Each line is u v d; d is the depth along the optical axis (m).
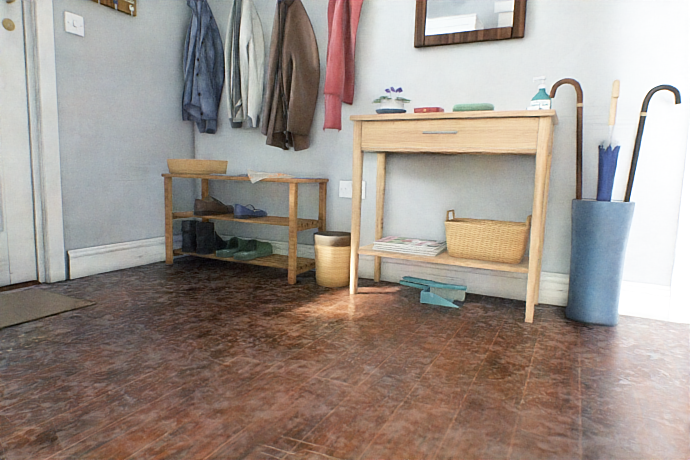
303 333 1.548
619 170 1.840
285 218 2.435
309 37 2.282
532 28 1.929
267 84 2.329
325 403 1.089
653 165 1.788
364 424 1.004
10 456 0.860
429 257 1.904
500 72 2.002
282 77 2.309
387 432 0.976
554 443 0.954
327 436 0.955
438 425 1.009
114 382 1.163
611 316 1.713
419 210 2.226
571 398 1.149
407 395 1.140
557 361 1.376
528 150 1.676
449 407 1.088
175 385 1.156
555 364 1.354
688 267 1.755
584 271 1.724
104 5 2.227
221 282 2.196
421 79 2.158
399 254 1.953
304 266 2.285
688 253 1.749
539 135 1.651
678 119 1.738
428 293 1.939
